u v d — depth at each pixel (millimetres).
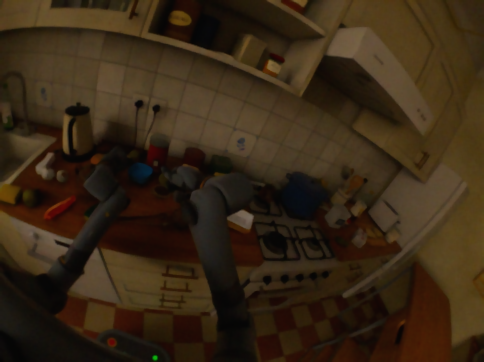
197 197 283
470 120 1102
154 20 371
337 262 911
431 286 786
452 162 1318
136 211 584
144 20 347
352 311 1540
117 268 558
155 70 680
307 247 895
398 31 464
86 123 566
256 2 427
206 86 781
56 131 641
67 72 534
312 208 997
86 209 477
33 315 58
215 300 335
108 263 530
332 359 697
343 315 1470
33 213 335
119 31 342
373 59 398
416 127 586
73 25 270
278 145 1055
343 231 1072
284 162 1138
